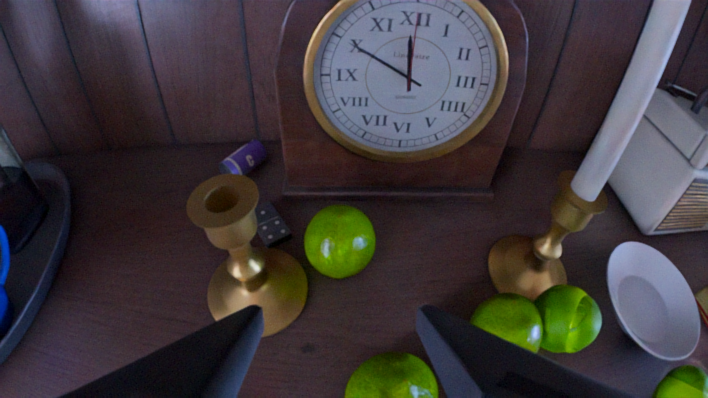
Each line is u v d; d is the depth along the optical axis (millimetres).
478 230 292
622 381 181
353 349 212
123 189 312
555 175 357
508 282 245
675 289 216
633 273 244
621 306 221
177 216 289
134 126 344
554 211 201
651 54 108
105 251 253
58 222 266
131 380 50
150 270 244
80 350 183
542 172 360
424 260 267
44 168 309
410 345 215
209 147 367
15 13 199
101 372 175
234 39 284
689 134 208
